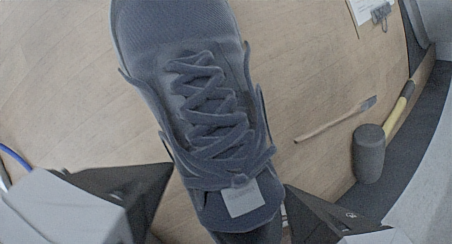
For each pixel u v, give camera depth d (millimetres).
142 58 91
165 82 90
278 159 203
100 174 60
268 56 164
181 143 90
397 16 216
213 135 86
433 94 293
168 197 176
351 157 257
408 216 175
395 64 243
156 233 186
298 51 172
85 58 117
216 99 91
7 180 104
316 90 192
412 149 246
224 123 83
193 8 90
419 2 175
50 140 122
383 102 253
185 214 189
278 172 209
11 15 70
